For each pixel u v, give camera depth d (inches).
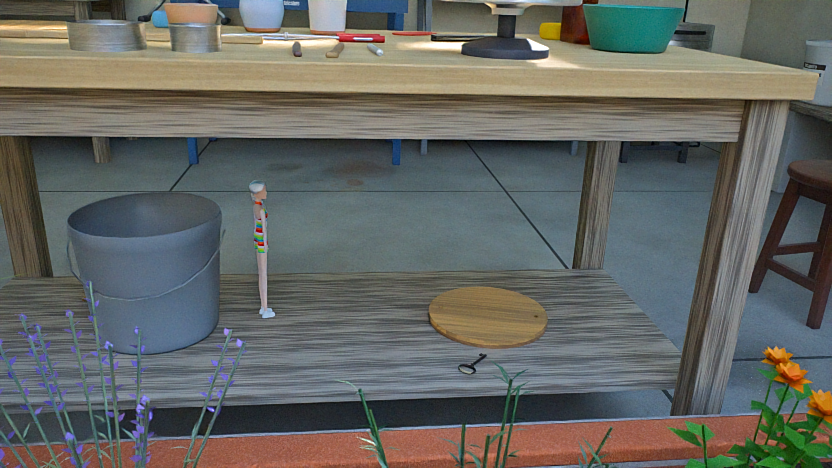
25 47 36.12
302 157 139.77
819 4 135.43
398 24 126.67
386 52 40.27
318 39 46.74
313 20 51.10
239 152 141.99
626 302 59.59
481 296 58.12
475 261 89.87
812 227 107.99
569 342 52.48
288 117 36.56
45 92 34.72
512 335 51.77
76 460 21.72
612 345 52.26
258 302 57.18
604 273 65.57
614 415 58.23
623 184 128.42
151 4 143.71
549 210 111.75
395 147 134.95
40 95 34.74
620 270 88.65
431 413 57.62
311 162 136.16
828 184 71.42
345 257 89.67
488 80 35.54
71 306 55.35
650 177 133.99
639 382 47.56
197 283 48.56
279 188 118.38
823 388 63.40
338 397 45.20
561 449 35.35
